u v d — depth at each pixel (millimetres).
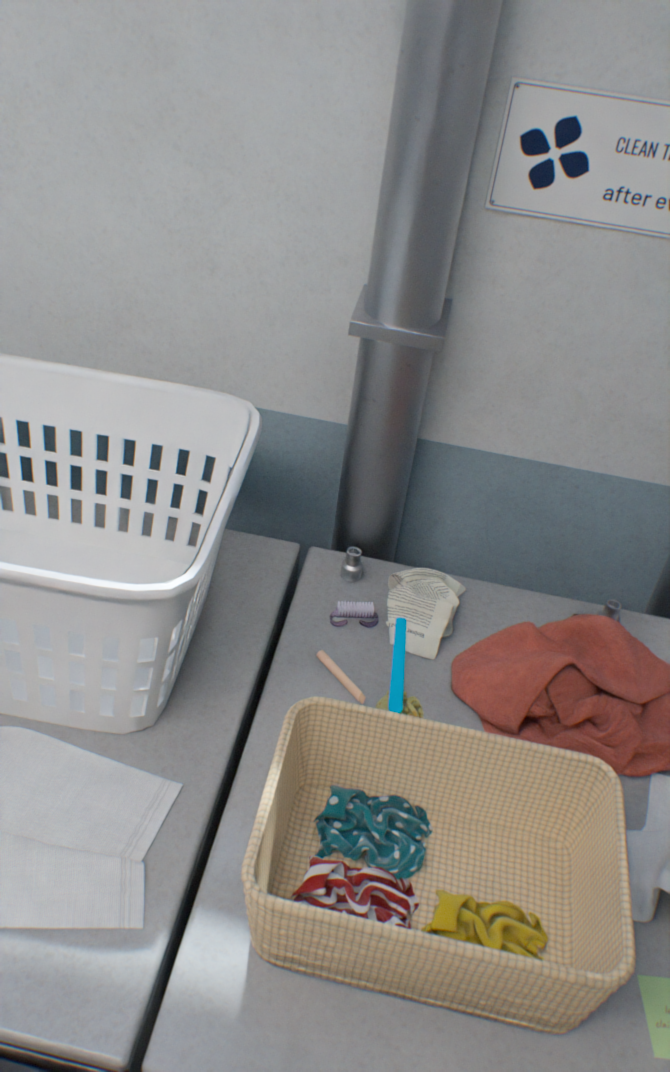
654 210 1130
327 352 1334
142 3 1105
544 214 1157
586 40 1040
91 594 894
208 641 1211
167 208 1251
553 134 1101
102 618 933
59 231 1302
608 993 793
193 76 1144
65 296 1362
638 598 1488
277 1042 840
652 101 1060
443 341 1164
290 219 1228
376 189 1183
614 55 1043
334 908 928
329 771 1031
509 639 1199
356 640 1238
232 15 1094
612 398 1291
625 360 1254
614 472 1360
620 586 1481
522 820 1016
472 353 1291
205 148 1194
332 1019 860
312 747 1014
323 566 1346
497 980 809
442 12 953
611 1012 889
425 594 1256
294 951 854
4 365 1199
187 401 1186
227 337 1351
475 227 1187
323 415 1398
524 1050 855
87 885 927
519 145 1115
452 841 1007
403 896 931
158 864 962
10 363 1195
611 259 1178
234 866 969
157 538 1303
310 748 1014
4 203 1293
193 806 1019
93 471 1262
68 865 935
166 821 1002
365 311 1195
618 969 786
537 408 1322
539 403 1317
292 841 989
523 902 960
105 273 1327
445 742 977
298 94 1133
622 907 830
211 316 1335
